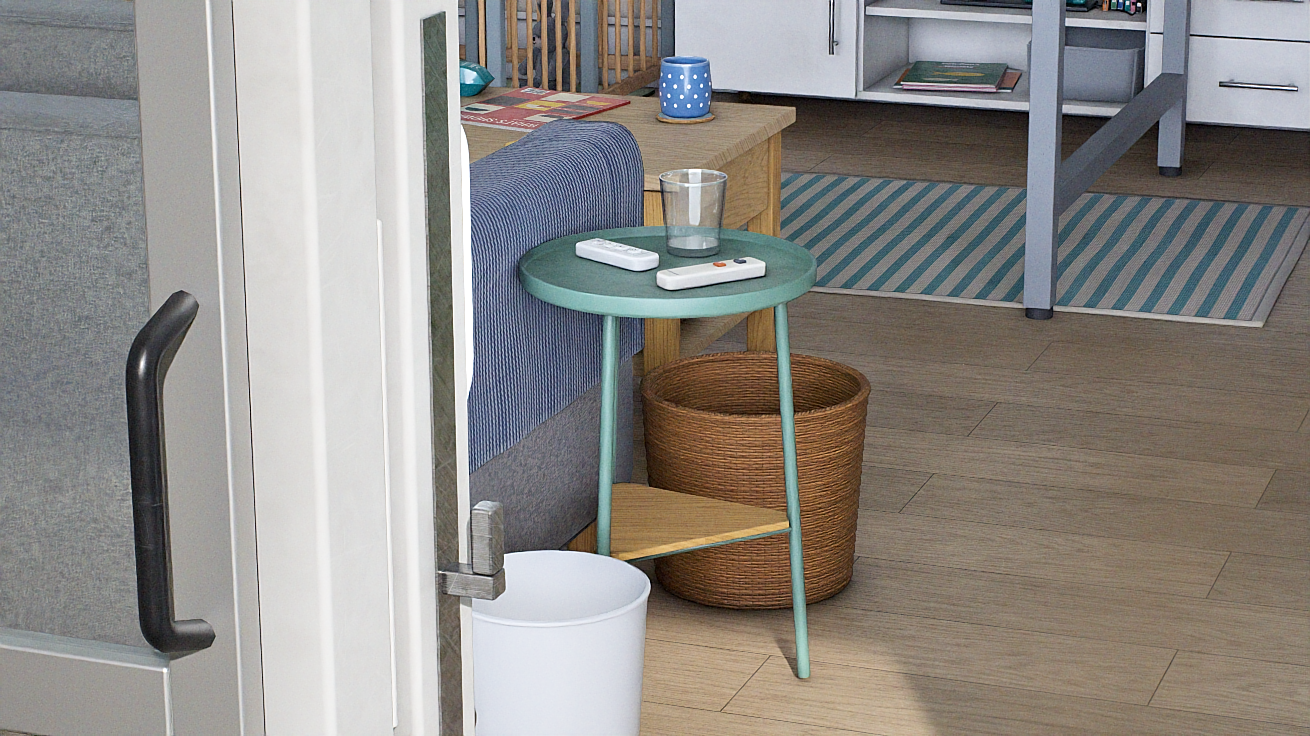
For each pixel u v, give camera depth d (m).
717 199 4.597
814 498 3.778
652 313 3.278
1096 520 4.153
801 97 7.148
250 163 1.017
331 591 1.056
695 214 4.506
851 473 3.821
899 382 4.813
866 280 5.431
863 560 4.000
